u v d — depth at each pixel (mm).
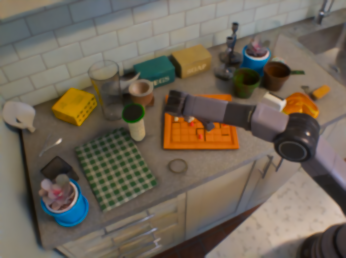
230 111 607
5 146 922
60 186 809
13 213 772
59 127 1116
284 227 1009
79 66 1149
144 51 1234
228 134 1031
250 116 581
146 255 1461
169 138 1041
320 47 1565
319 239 820
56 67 1107
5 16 597
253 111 583
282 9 1394
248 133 1055
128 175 962
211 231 1734
